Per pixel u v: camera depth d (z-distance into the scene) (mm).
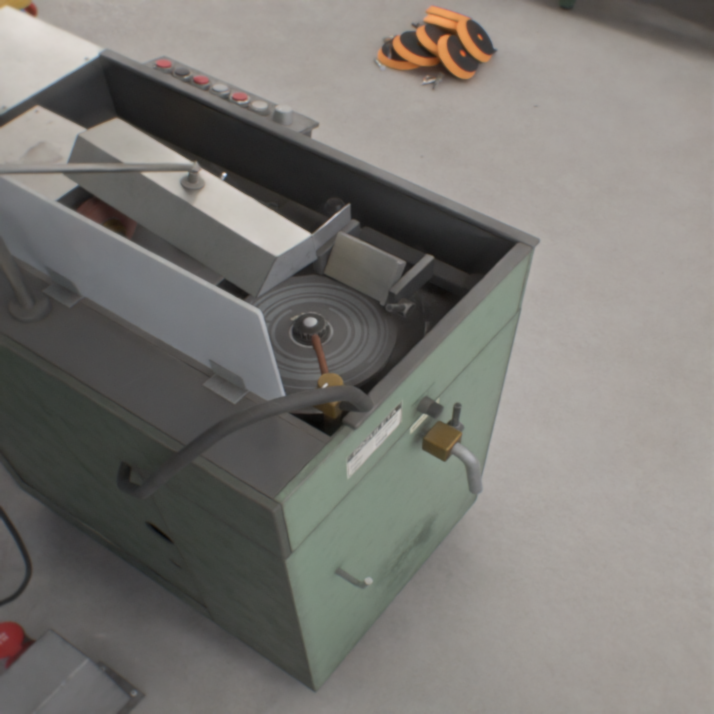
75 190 1155
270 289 1162
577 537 1810
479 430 1430
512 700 1617
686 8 2952
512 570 1767
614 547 1796
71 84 1328
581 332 2129
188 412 957
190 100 1287
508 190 2427
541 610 1718
